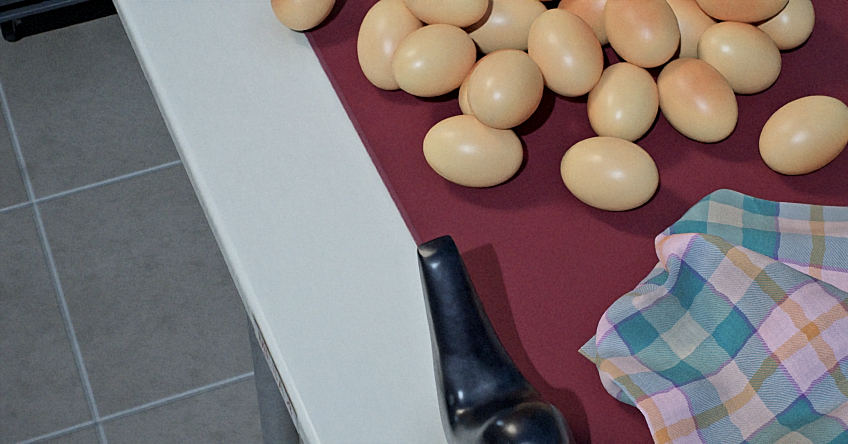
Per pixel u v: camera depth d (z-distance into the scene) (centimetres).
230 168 105.3
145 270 196.5
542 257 100.0
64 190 204.7
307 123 107.7
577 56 102.6
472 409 87.3
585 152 100.0
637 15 103.4
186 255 197.8
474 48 105.6
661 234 98.1
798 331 90.5
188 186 204.8
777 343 90.7
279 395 153.6
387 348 96.2
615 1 104.8
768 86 106.9
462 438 85.2
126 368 187.6
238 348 189.0
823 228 100.4
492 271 99.3
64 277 196.1
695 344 93.9
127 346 189.5
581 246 100.4
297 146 106.4
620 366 92.4
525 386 88.0
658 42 103.2
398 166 104.8
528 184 103.7
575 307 97.5
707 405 90.9
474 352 87.4
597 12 107.4
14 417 183.7
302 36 112.9
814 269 98.4
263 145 106.5
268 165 105.4
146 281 195.4
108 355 188.8
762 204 102.0
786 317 90.9
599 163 99.3
